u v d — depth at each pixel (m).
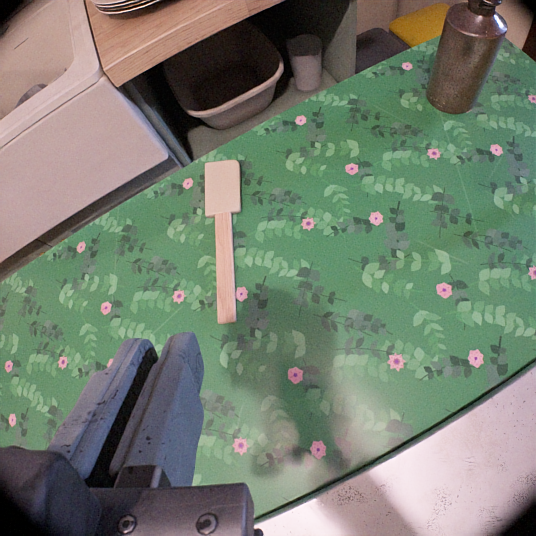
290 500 0.287
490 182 0.352
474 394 0.286
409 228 0.354
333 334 0.332
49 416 0.362
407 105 0.409
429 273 0.333
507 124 0.372
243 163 0.428
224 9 0.448
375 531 0.252
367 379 0.311
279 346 0.339
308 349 0.332
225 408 0.328
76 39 0.501
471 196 0.351
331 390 0.314
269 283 0.364
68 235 0.761
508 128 0.370
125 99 0.512
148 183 0.745
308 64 0.881
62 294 0.418
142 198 0.443
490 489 0.243
